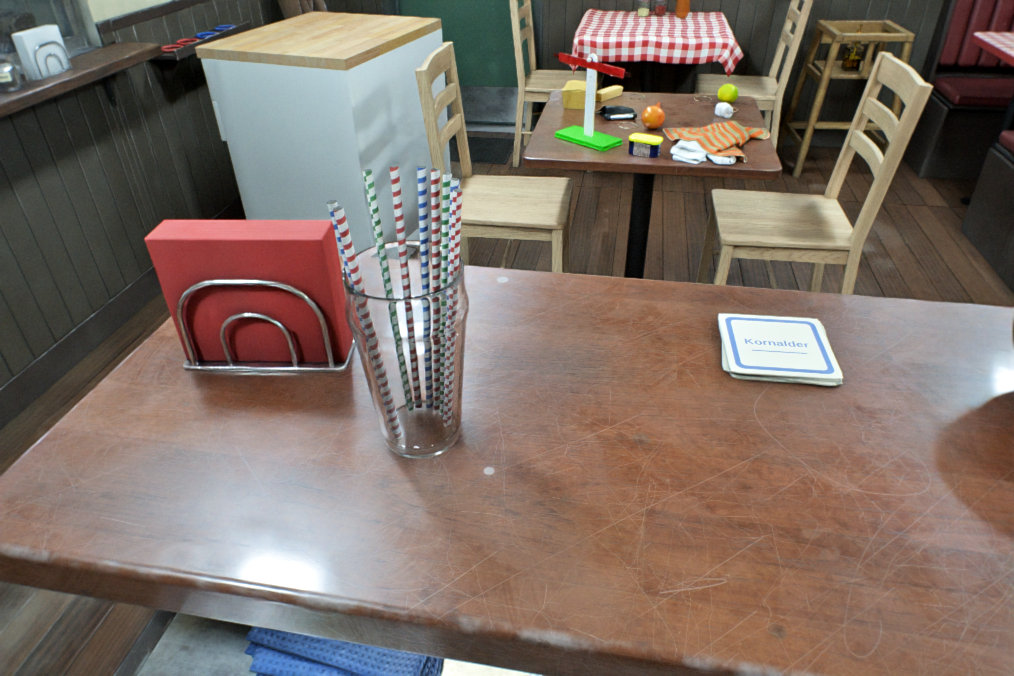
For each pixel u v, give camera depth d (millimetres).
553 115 2370
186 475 513
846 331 653
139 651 611
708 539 456
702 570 437
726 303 698
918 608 412
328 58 2362
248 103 2589
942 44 3670
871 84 2235
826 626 403
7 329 2192
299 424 558
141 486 505
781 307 690
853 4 3759
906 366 607
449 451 529
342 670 563
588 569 439
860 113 2291
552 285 734
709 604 417
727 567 438
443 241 473
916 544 450
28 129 2202
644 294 715
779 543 453
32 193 2238
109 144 2547
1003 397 570
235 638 620
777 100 3540
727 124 2131
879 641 395
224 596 439
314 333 602
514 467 514
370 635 433
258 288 577
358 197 2639
